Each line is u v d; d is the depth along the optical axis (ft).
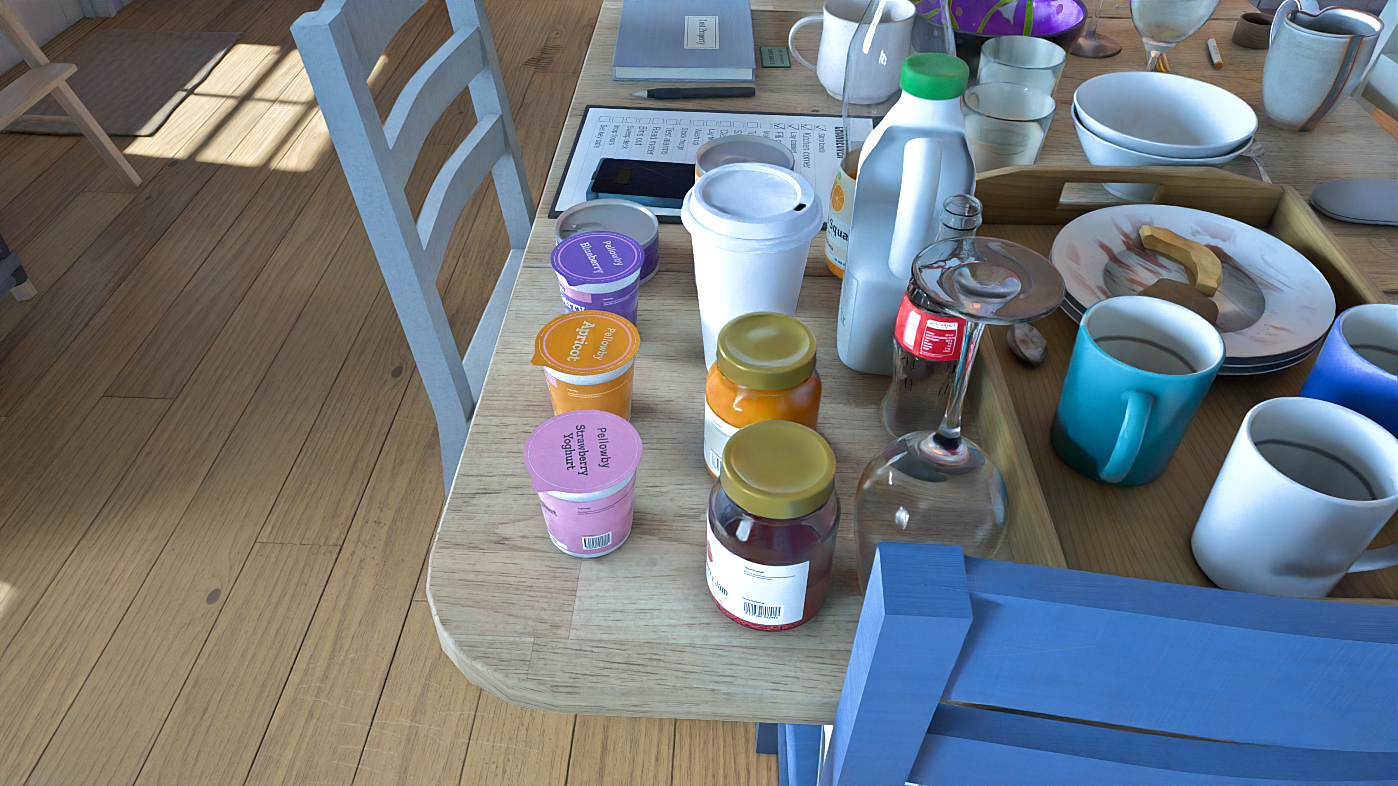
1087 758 1.588
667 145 3.236
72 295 6.797
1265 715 1.358
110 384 6.101
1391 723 1.350
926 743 1.636
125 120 8.741
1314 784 1.570
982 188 2.770
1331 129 3.381
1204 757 1.590
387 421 5.871
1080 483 2.084
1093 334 2.080
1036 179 2.749
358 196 3.068
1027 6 3.803
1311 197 2.988
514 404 2.297
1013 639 1.338
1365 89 3.826
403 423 5.859
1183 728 1.405
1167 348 2.080
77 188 7.880
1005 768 1.645
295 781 4.187
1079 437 2.047
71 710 4.431
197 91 9.251
